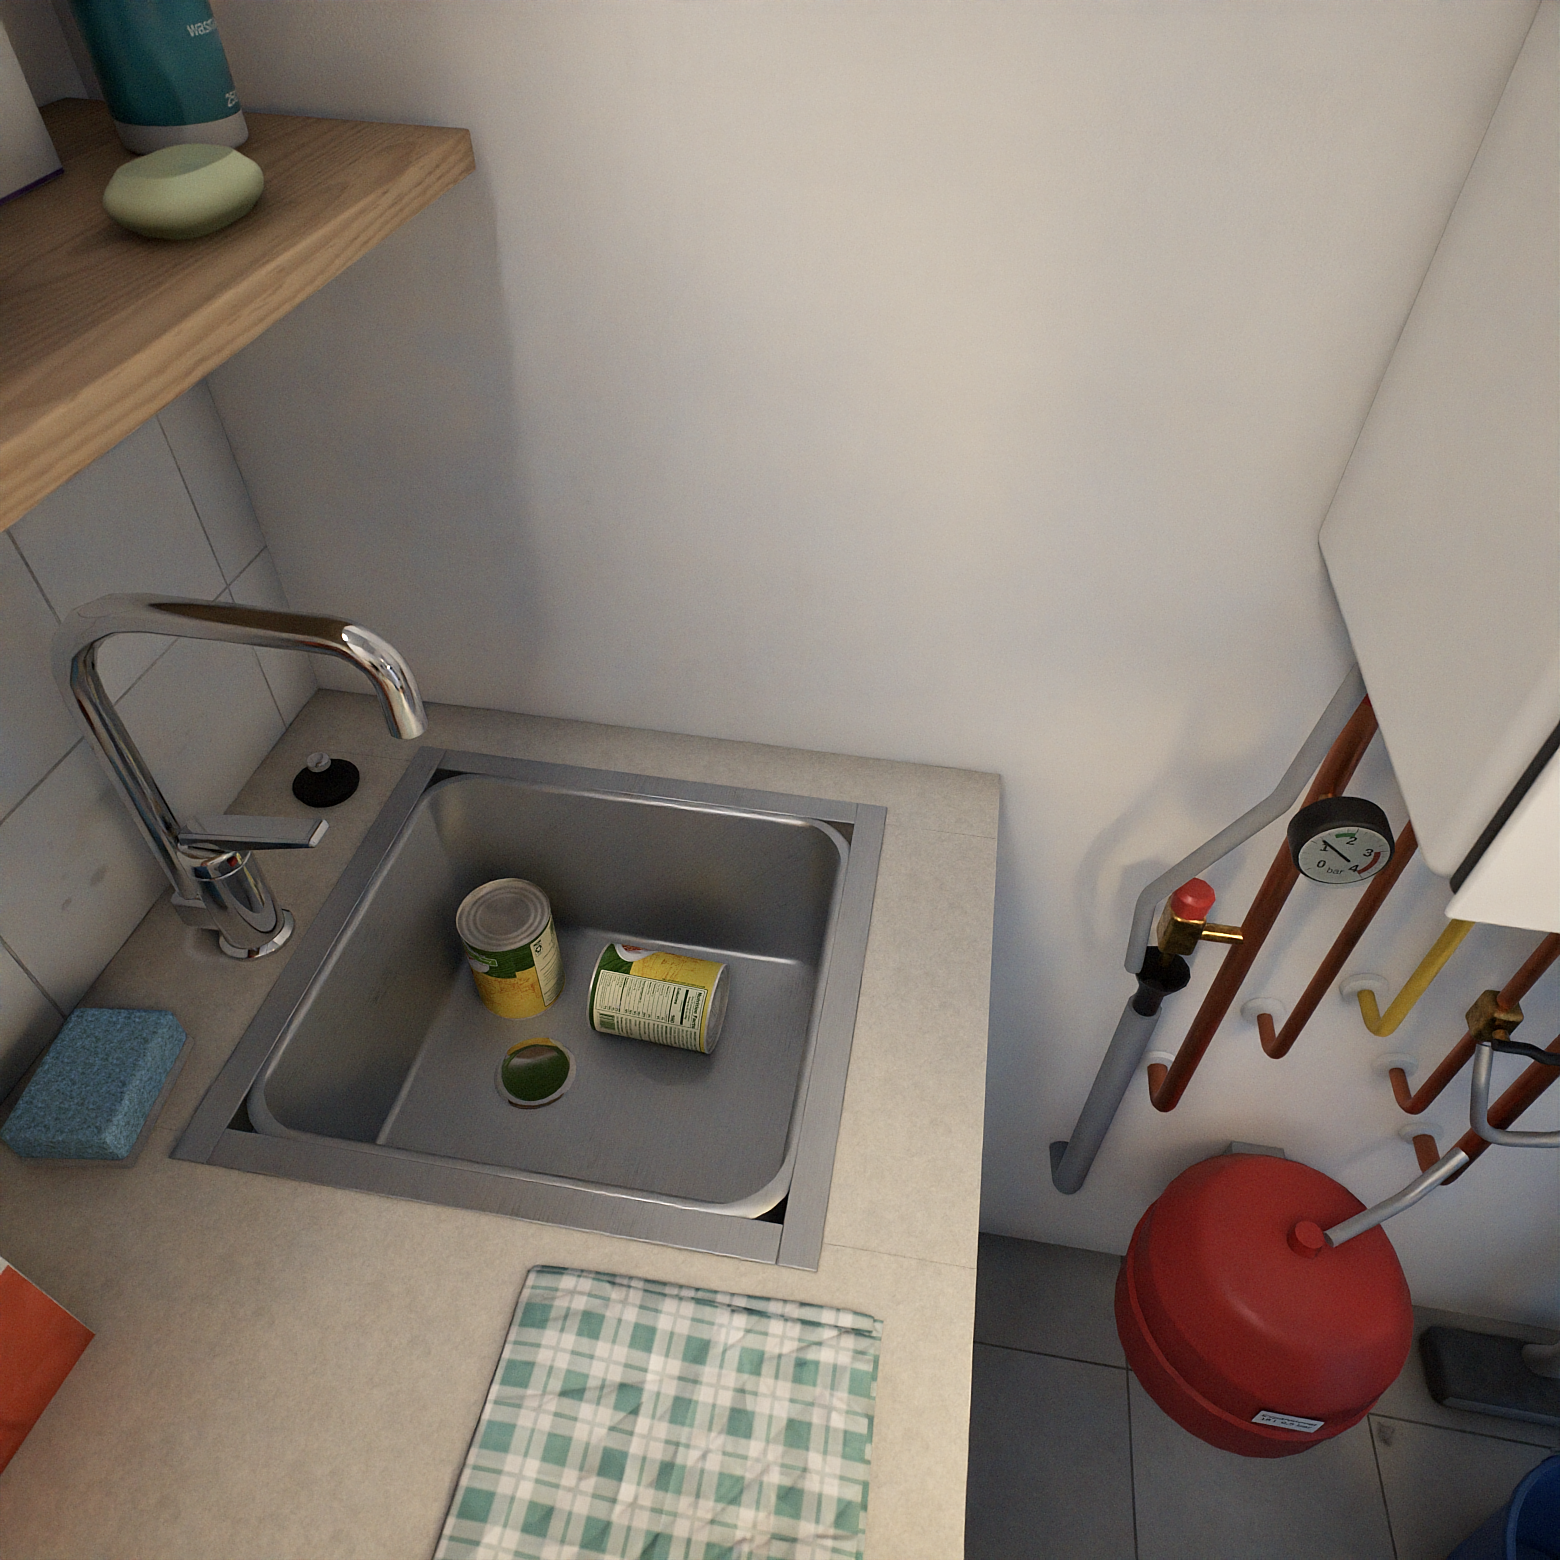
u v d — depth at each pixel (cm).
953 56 57.5
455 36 60.6
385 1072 86.1
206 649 82.4
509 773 90.7
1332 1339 104.9
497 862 96.8
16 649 65.2
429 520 83.9
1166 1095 110.3
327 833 85.8
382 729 94.7
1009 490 74.3
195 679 81.6
